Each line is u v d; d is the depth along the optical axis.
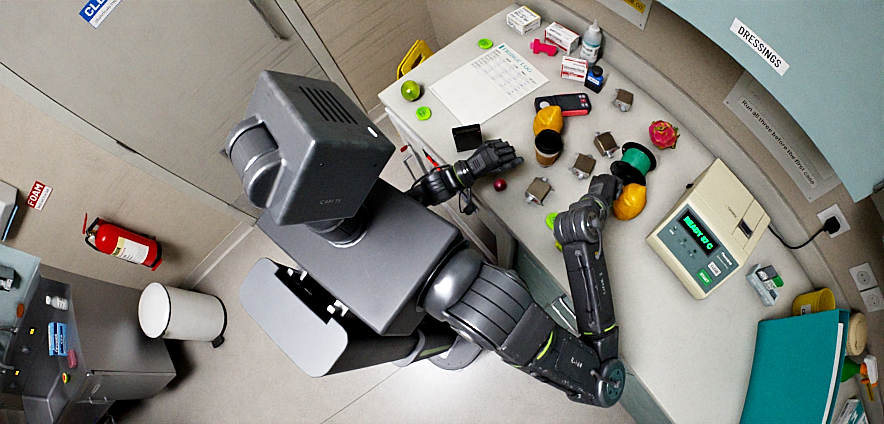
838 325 0.322
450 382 1.599
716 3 0.271
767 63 0.257
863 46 0.104
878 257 0.309
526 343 0.435
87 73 0.802
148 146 1.225
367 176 0.314
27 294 1.049
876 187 0.158
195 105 1.264
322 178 0.276
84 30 0.686
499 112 0.951
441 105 0.999
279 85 0.275
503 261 1.296
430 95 1.019
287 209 0.276
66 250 1.179
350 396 1.677
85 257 1.302
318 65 1.547
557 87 0.937
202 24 1.022
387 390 1.649
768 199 0.644
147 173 1.310
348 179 0.299
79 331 1.127
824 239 0.497
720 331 0.645
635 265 0.752
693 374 0.636
